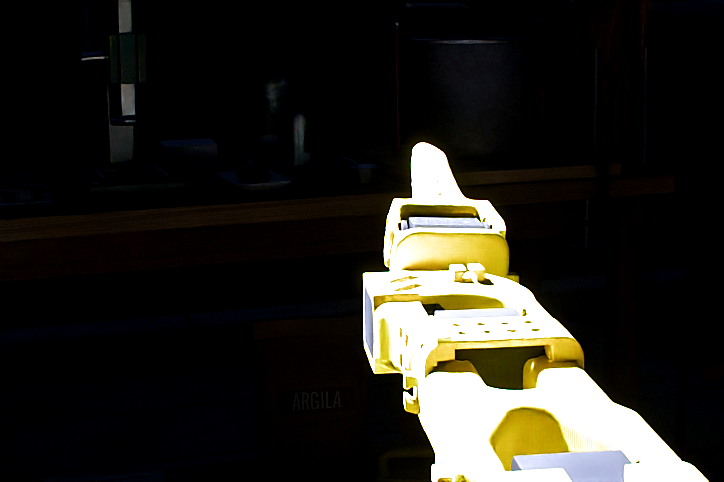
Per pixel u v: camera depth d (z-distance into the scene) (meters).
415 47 2.096
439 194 0.561
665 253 4.779
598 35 2.540
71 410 3.535
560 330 0.429
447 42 2.056
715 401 3.511
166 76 4.594
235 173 2.055
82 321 4.030
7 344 3.780
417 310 0.473
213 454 3.193
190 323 4.020
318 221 1.996
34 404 3.588
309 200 1.909
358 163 2.229
